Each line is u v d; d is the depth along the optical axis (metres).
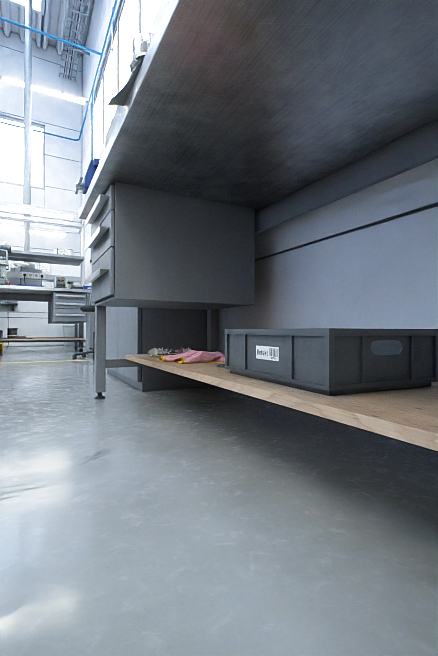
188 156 1.060
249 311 1.757
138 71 0.767
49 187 7.027
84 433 1.075
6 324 6.661
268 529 0.558
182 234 1.353
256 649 0.348
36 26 6.585
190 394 1.737
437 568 0.467
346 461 0.850
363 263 1.162
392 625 0.377
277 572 0.459
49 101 7.039
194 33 0.621
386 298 1.086
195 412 1.355
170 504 0.638
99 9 5.629
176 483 0.725
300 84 0.749
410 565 0.473
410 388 0.708
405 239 1.033
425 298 0.980
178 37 0.630
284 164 1.109
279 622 0.380
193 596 0.417
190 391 1.822
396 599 0.413
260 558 0.487
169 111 0.842
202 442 0.992
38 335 6.913
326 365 0.613
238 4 0.566
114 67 4.835
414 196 1.010
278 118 0.869
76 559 0.484
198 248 1.385
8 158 6.741
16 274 5.083
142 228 1.280
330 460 0.856
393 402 0.568
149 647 0.350
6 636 0.362
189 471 0.787
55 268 7.066
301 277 1.425
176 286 1.340
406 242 1.030
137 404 1.499
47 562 0.477
